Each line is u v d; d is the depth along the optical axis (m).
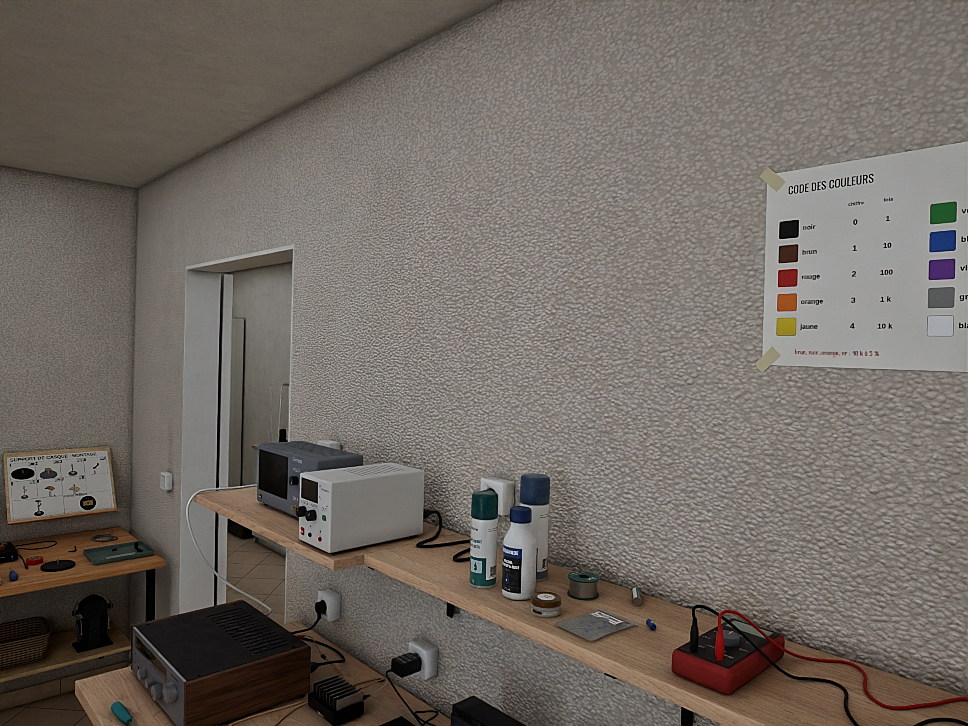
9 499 2.953
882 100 0.924
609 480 1.252
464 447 1.549
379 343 1.804
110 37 1.698
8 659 2.818
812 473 0.986
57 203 3.154
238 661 1.543
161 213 3.121
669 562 1.158
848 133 0.956
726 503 1.084
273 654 1.584
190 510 2.904
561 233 1.346
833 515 0.964
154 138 2.547
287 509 1.637
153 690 1.532
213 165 2.669
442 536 1.510
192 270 2.886
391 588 1.750
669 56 1.171
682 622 1.055
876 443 0.924
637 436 1.209
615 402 1.245
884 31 0.922
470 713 1.250
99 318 3.291
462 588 1.183
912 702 0.817
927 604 0.876
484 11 1.521
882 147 0.923
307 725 1.507
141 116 2.299
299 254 2.137
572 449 1.318
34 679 3.129
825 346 0.975
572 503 1.315
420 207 1.682
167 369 3.026
